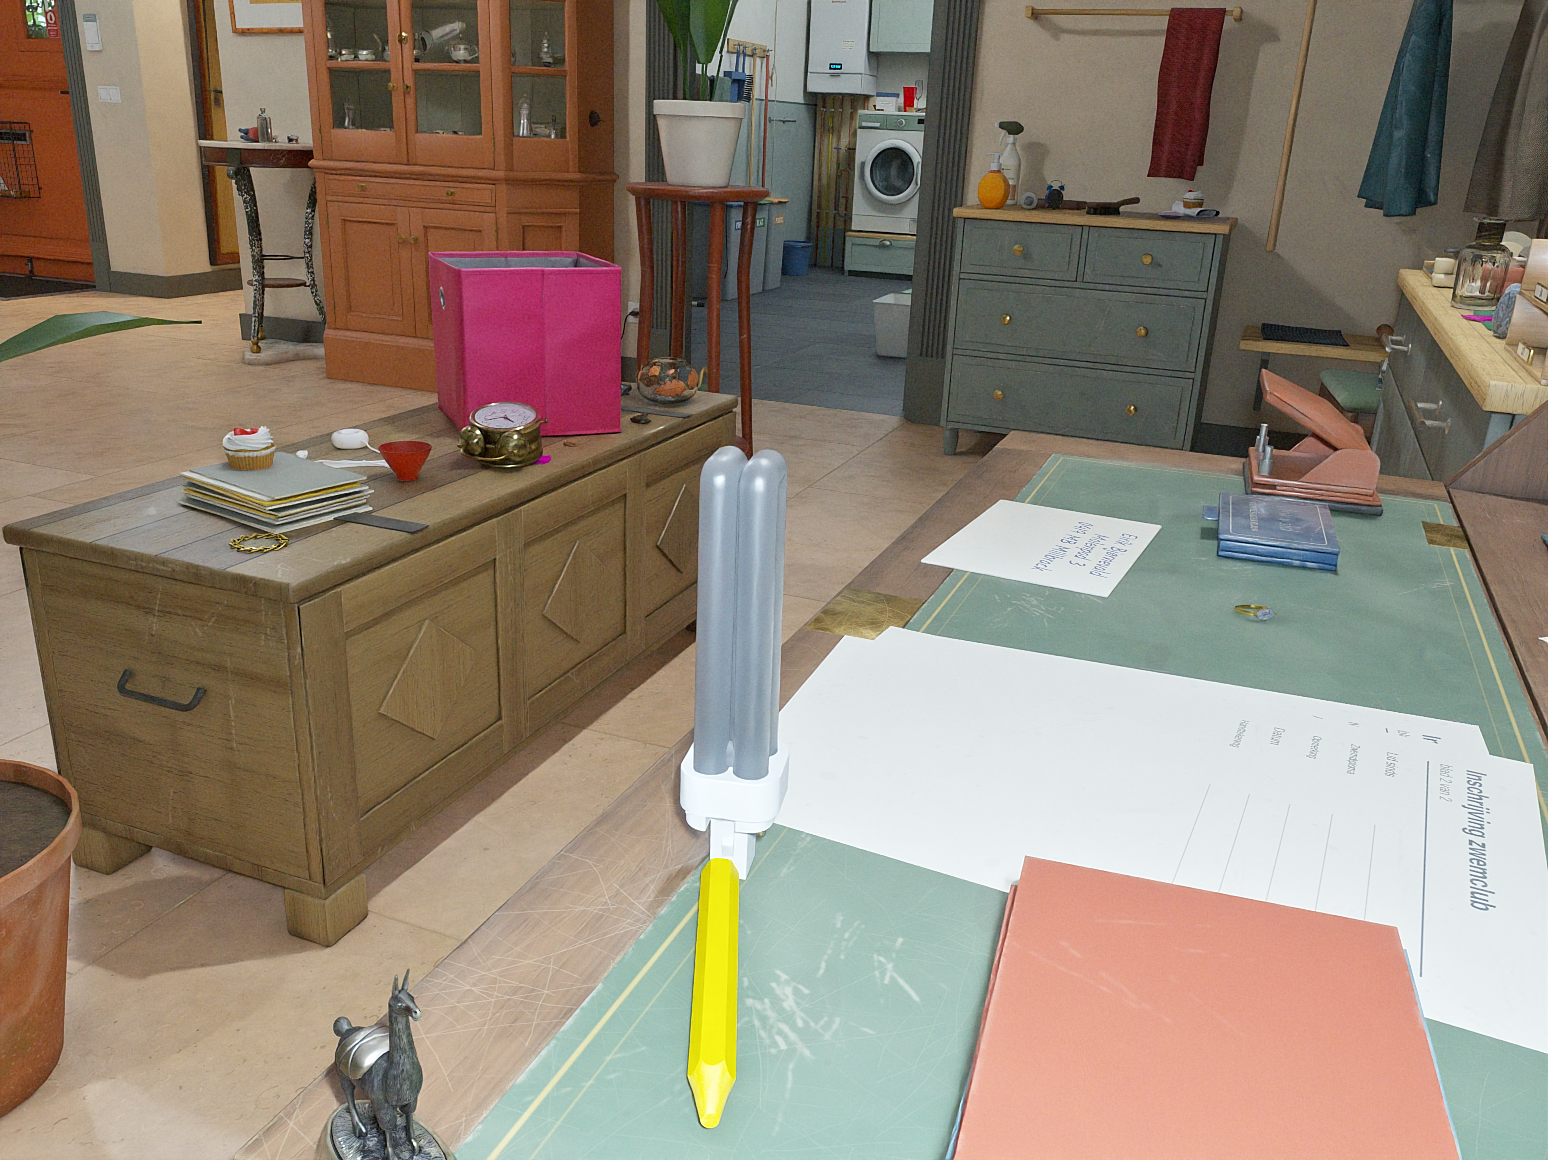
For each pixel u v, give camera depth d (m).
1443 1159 0.251
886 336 6.013
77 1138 1.288
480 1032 0.356
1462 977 0.395
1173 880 0.442
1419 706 0.591
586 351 2.107
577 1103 0.331
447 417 2.242
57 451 3.811
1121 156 4.155
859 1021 0.366
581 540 2.038
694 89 4.736
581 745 2.146
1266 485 0.931
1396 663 0.641
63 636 1.613
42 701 2.222
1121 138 4.138
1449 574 0.781
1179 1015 0.290
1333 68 3.853
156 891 1.699
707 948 0.377
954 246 4.424
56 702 1.659
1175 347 3.822
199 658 1.529
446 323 2.111
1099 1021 0.287
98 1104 1.333
